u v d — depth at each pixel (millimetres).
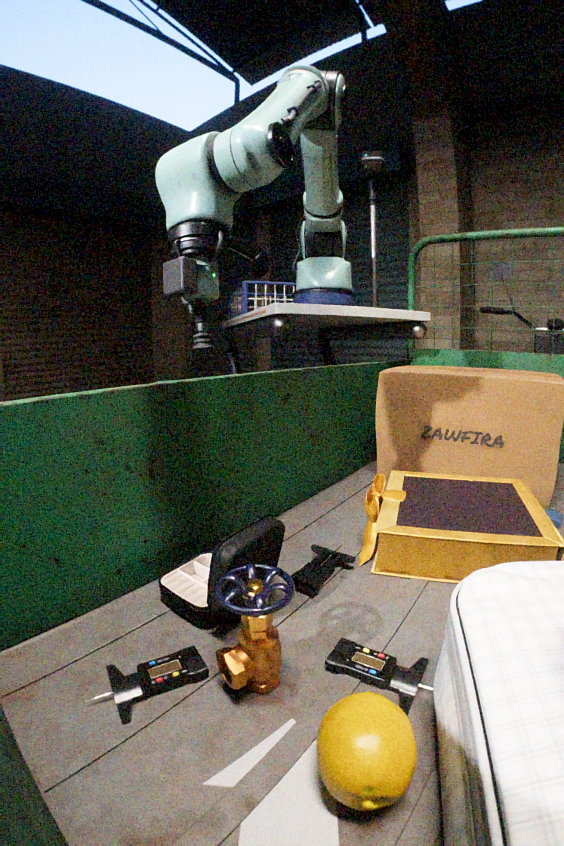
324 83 431
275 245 4054
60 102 3178
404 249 3145
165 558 482
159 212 4347
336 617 405
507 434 678
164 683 283
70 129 3373
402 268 3201
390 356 3415
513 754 125
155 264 4705
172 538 490
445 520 497
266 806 186
